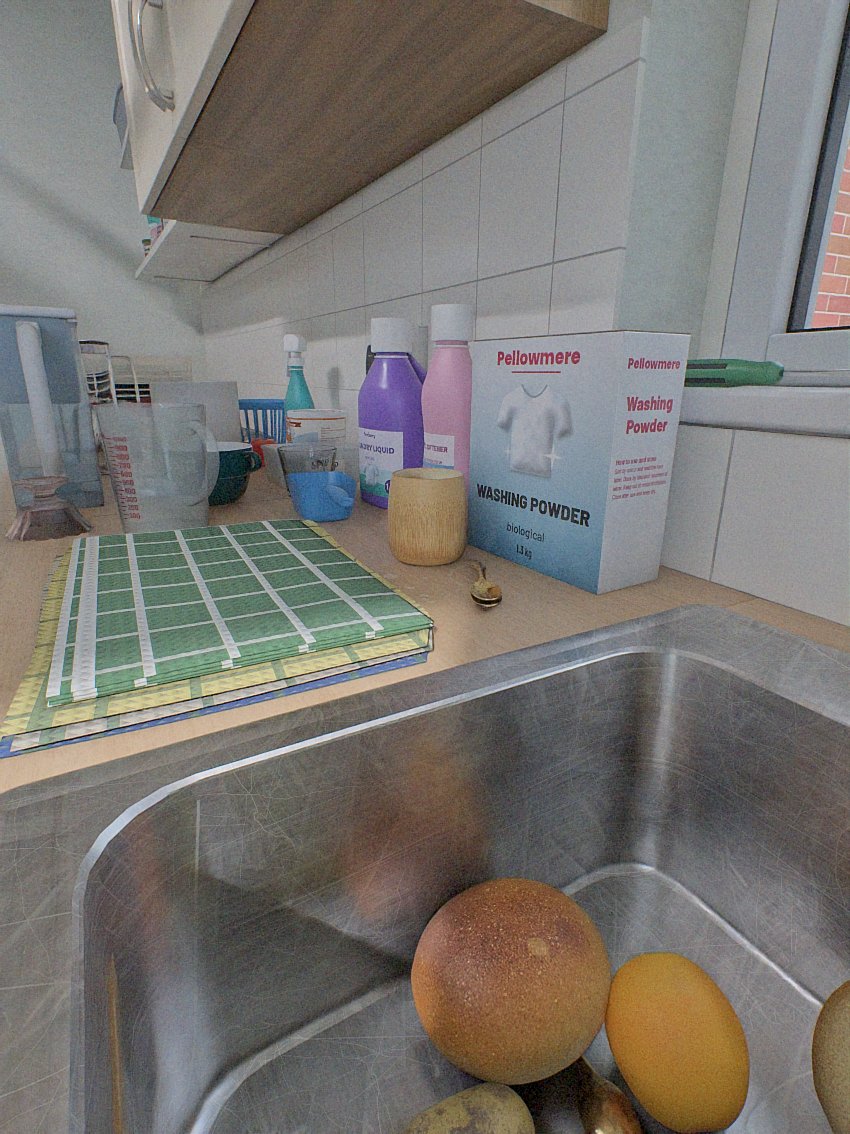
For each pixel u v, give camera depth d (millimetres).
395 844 343
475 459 627
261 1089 309
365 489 859
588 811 424
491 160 730
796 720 350
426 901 364
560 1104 304
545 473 542
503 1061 285
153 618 406
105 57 2063
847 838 332
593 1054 325
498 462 595
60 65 2014
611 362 462
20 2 1932
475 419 616
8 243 2063
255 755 292
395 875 348
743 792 383
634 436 485
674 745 418
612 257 593
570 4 546
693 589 529
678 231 614
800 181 566
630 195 573
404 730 330
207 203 1152
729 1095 272
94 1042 185
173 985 281
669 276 624
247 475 849
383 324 776
